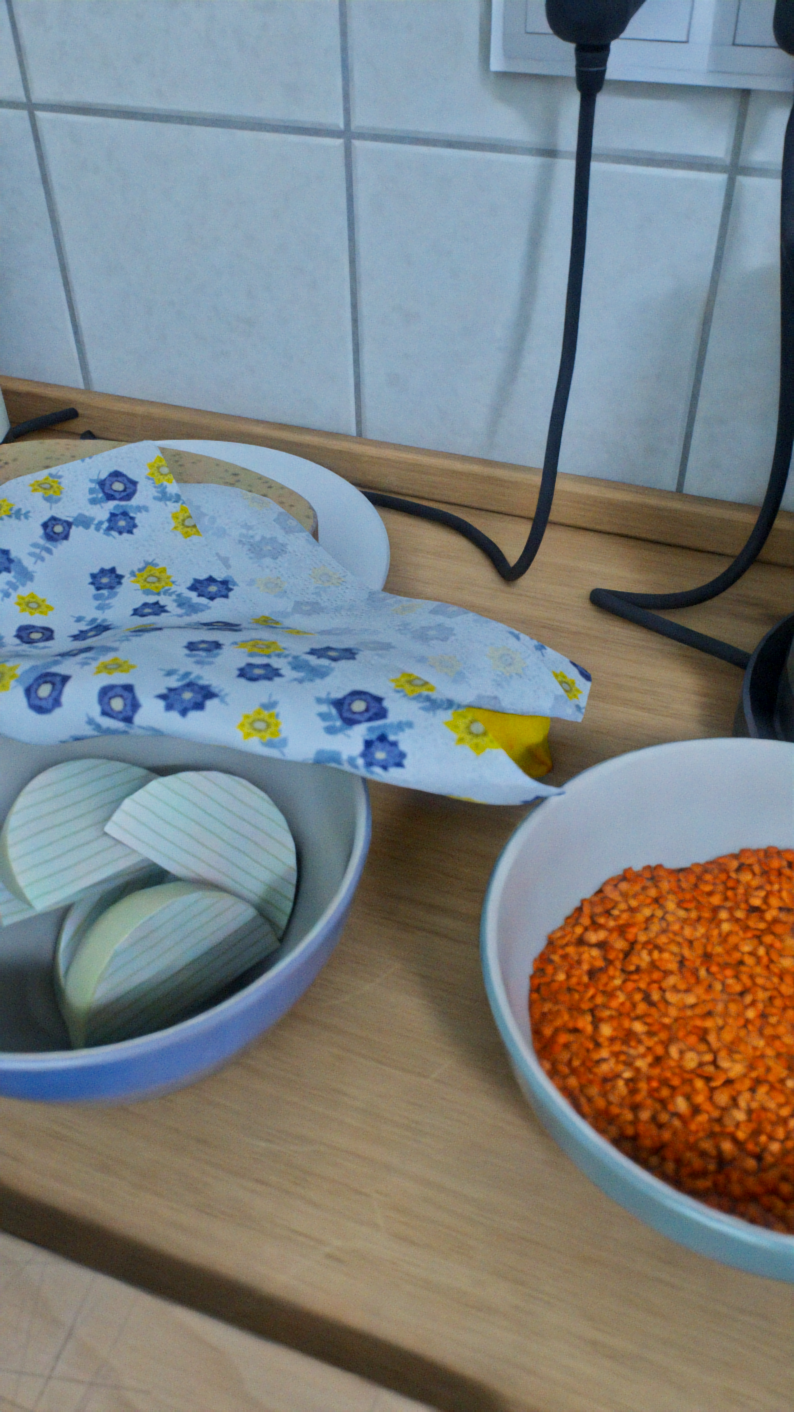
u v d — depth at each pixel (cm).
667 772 30.8
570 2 35.7
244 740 29.1
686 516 48.5
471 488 51.6
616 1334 25.6
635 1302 26.1
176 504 42.7
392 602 39.7
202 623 37.1
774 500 43.3
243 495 44.0
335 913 26.5
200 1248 27.2
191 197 49.3
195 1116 29.8
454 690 33.7
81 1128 29.6
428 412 51.5
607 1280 26.5
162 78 46.5
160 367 55.5
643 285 44.5
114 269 53.0
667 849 31.7
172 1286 26.6
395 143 44.6
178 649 32.3
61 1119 29.8
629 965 28.8
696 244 42.8
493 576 48.3
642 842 31.4
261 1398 23.1
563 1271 26.7
